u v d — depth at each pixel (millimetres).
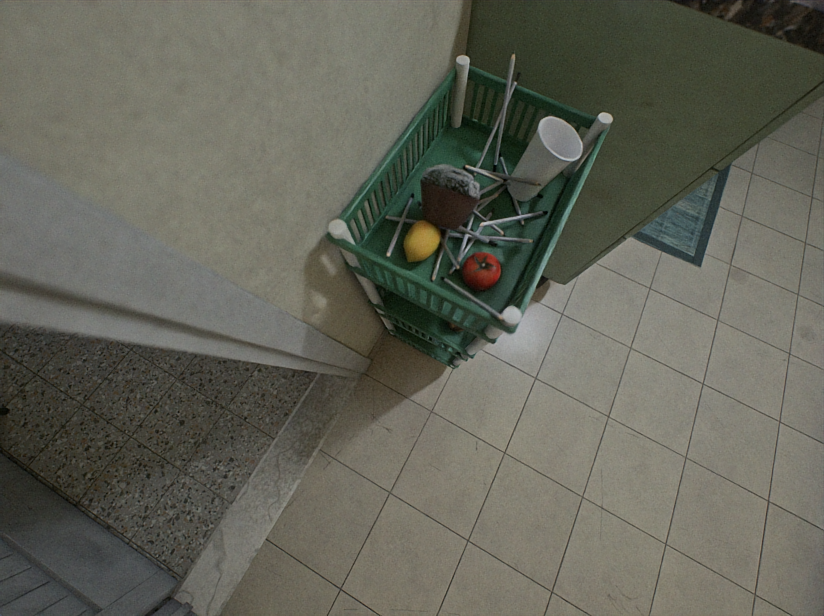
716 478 979
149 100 170
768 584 893
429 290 345
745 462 997
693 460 993
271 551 872
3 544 713
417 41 381
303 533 889
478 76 461
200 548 868
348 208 371
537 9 431
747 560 910
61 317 179
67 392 984
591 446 995
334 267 472
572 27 429
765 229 1295
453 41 469
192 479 921
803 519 954
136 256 193
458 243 474
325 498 919
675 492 961
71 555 756
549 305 1146
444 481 946
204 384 1009
